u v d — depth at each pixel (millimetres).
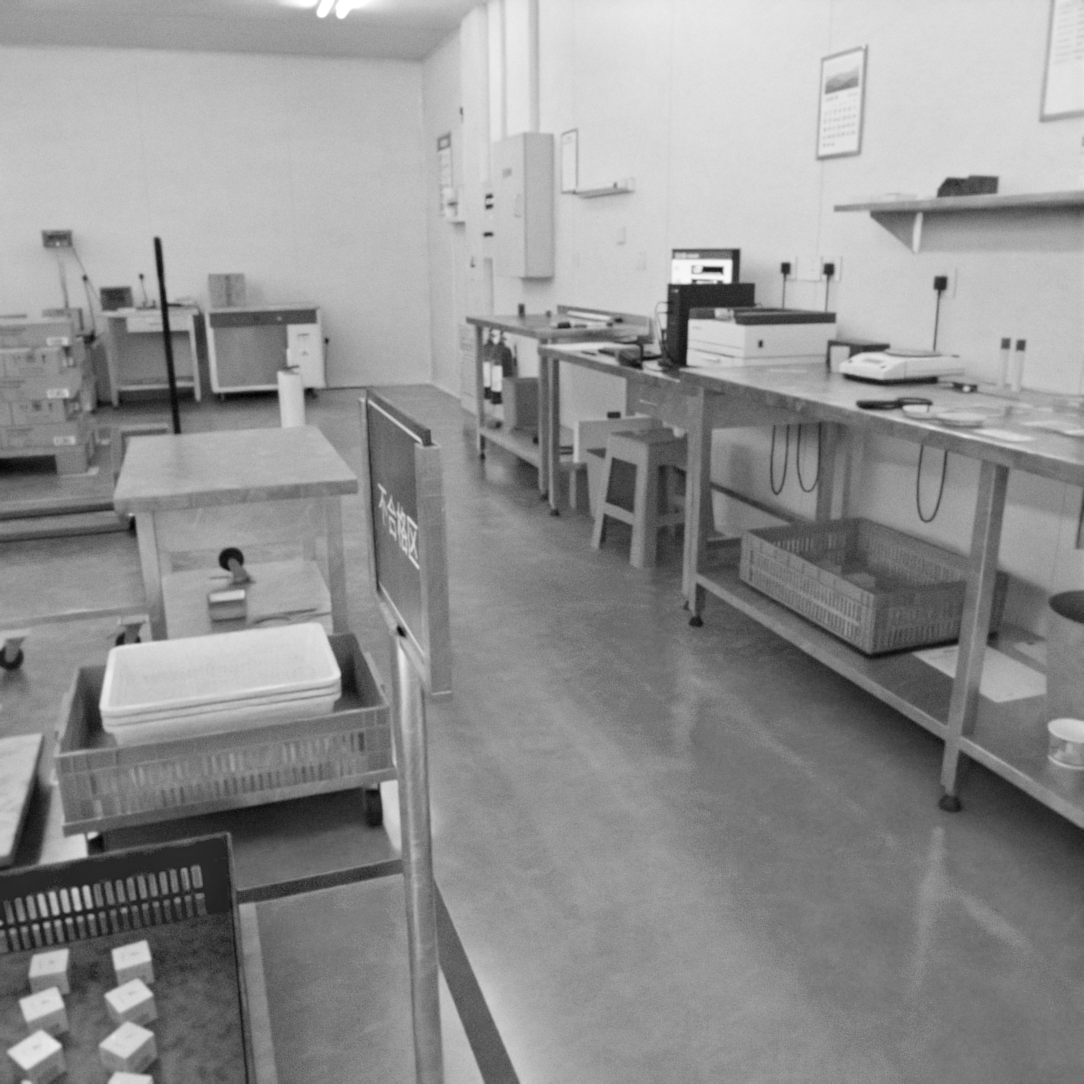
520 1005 1514
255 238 8052
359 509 4494
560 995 1534
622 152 4676
